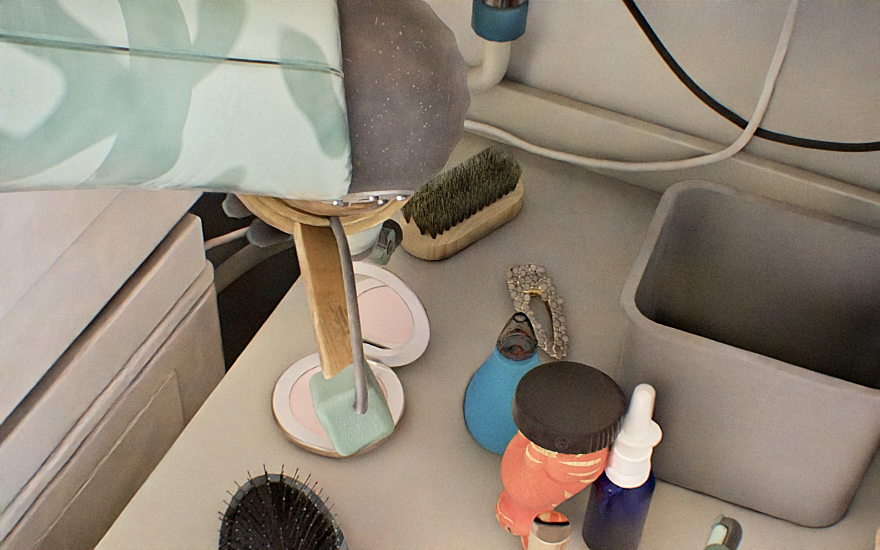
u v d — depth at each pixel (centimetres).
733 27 87.4
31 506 78.6
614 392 68.8
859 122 88.0
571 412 67.5
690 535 76.8
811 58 86.4
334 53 30.4
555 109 96.1
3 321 69.4
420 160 32.9
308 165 30.6
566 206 95.8
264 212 40.3
